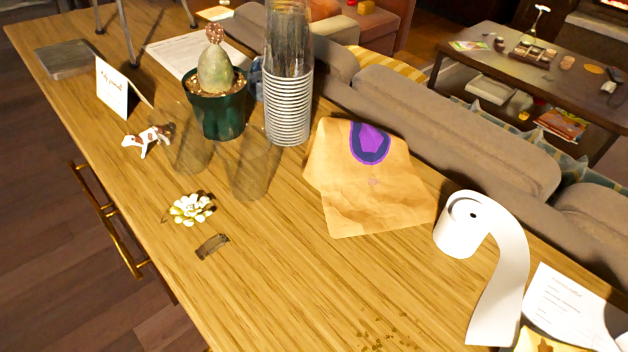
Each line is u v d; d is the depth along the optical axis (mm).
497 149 660
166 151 477
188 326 1188
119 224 1462
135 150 554
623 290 506
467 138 688
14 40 788
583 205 579
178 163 539
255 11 1054
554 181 635
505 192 635
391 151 555
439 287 418
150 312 1214
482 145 673
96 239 1404
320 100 684
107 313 1201
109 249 1376
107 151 549
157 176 517
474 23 3125
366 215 485
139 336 1155
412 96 768
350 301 399
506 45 1959
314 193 512
